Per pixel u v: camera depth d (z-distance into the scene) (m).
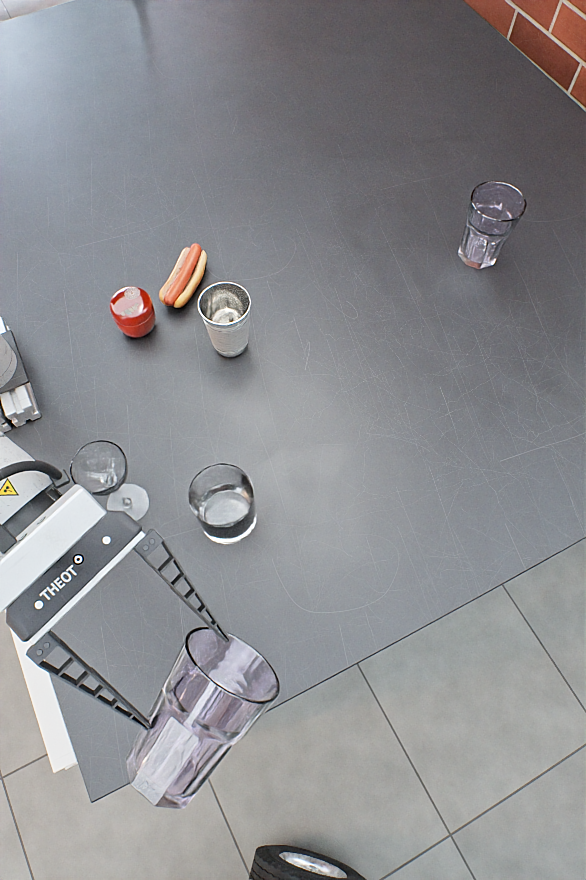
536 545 0.795
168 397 0.894
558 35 1.235
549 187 1.078
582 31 1.180
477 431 0.868
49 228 1.041
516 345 0.931
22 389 0.855
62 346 0.934
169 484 0.835
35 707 0.716
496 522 0.809
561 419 0.875
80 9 1.330
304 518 0.813
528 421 0.874
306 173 1.094
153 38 1.277
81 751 0.693
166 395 0.896
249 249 1.016
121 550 0.454
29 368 0.918
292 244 1.020
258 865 1.161
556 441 0.860
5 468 0.385
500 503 0.821
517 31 1.326
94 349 0.932
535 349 0.928
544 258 1.006
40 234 1.035
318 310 0.961
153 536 0.468
